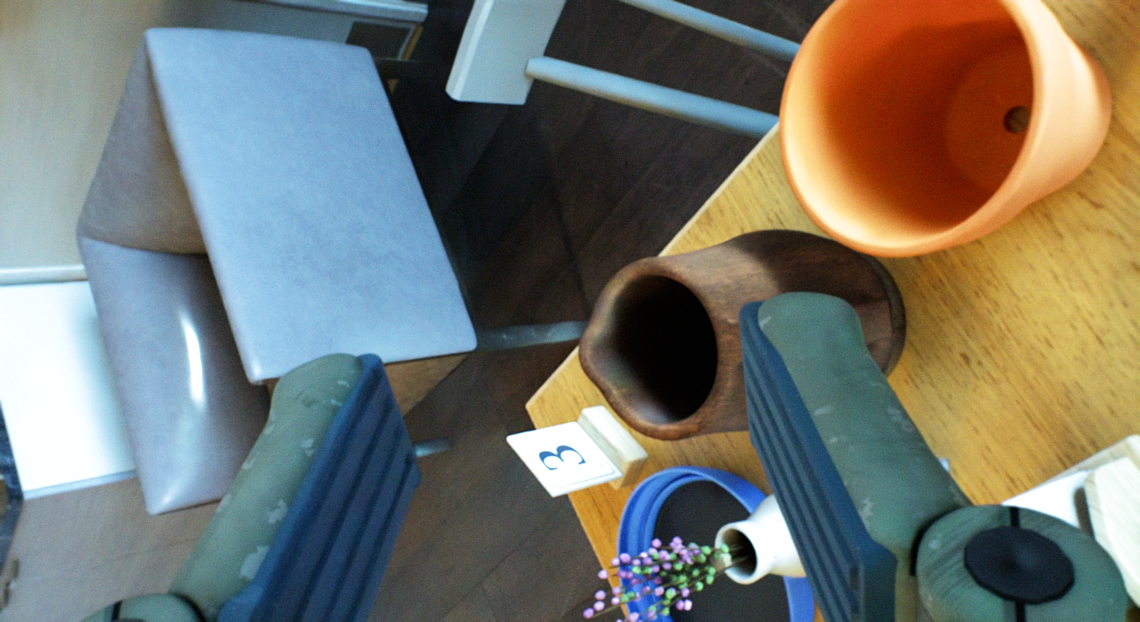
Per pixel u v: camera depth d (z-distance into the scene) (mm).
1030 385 572
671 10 819
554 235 2052
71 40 2004
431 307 1762
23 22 1930
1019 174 438
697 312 653
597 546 889
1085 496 519
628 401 583
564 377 901
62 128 2180
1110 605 77
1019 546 82
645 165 1823
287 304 1604
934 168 574
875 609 89
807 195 525
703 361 654
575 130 1966
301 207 1705
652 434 564
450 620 2540
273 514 103
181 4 2037
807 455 98
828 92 536
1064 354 556
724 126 920
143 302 2086
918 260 616
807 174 532
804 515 103
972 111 573
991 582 80
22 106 2090
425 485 2574
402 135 1942
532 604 2250
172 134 1662
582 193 1969
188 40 1746
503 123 2150
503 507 2303
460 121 2277
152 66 1704
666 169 1782
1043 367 565
